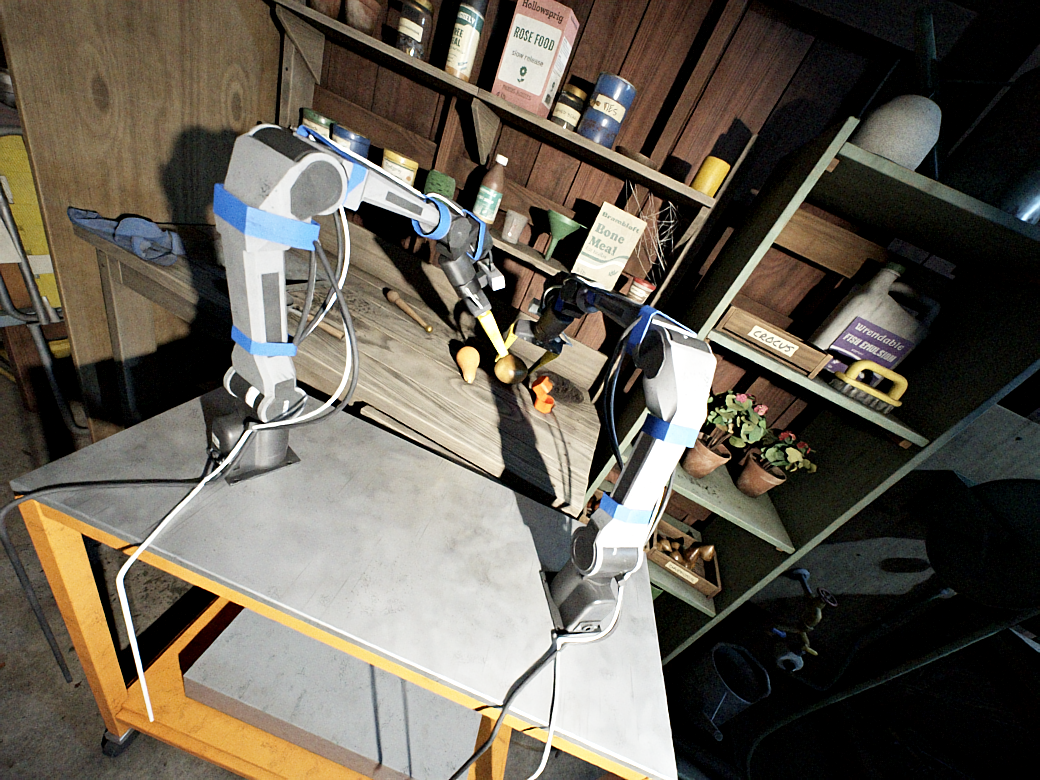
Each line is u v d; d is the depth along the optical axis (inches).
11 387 53.96
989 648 45.88
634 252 45.15
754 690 50.73
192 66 39.71
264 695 29.36
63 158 34.71
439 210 22.47
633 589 25.23
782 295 43.90
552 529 26.76
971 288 33.64
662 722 18.87
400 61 37.30
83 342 43.04
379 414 32.16
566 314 28.07
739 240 34.92
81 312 41.52
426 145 47.50
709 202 33.70
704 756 48.94
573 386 48.55
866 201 30.90
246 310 16.06
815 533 35.89
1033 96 24.64
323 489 21.98
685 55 38.43
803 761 55.79
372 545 20.38
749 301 43.55
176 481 18.97
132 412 46.55
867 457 34.79
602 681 19.35
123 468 18.45
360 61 47.67
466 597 20.11
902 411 33.82
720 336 31.55
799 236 37.78
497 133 46.24
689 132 40.68
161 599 41.43
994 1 31.38
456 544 22.55
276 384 18.16
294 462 22.51
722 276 33.95
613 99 34.10
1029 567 32.71
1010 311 29.34
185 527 17.43
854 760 52.73
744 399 36.73
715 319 31.03
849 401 30.56
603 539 18.75
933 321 35.67
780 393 48.08
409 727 31.29
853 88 35.73
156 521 17.15
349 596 17.83
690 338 18.05
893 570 48.06
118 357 42.64
